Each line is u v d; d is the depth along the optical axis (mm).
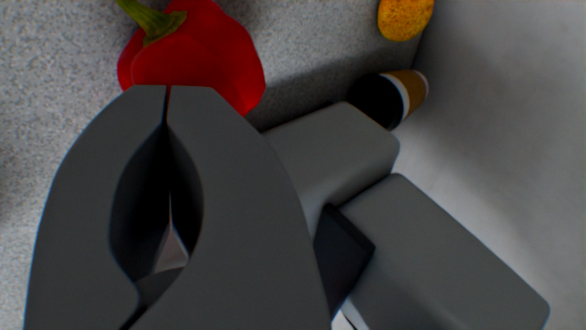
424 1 277
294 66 279
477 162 403
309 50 278
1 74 131
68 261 56
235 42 152
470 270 241
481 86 356
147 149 87
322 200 256
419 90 356
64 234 59
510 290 228
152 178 99
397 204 283
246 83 171
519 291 228
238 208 75
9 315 223
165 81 133
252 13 217
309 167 262
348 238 243
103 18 154
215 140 90
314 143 283
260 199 78
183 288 60
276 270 68
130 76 146
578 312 333
